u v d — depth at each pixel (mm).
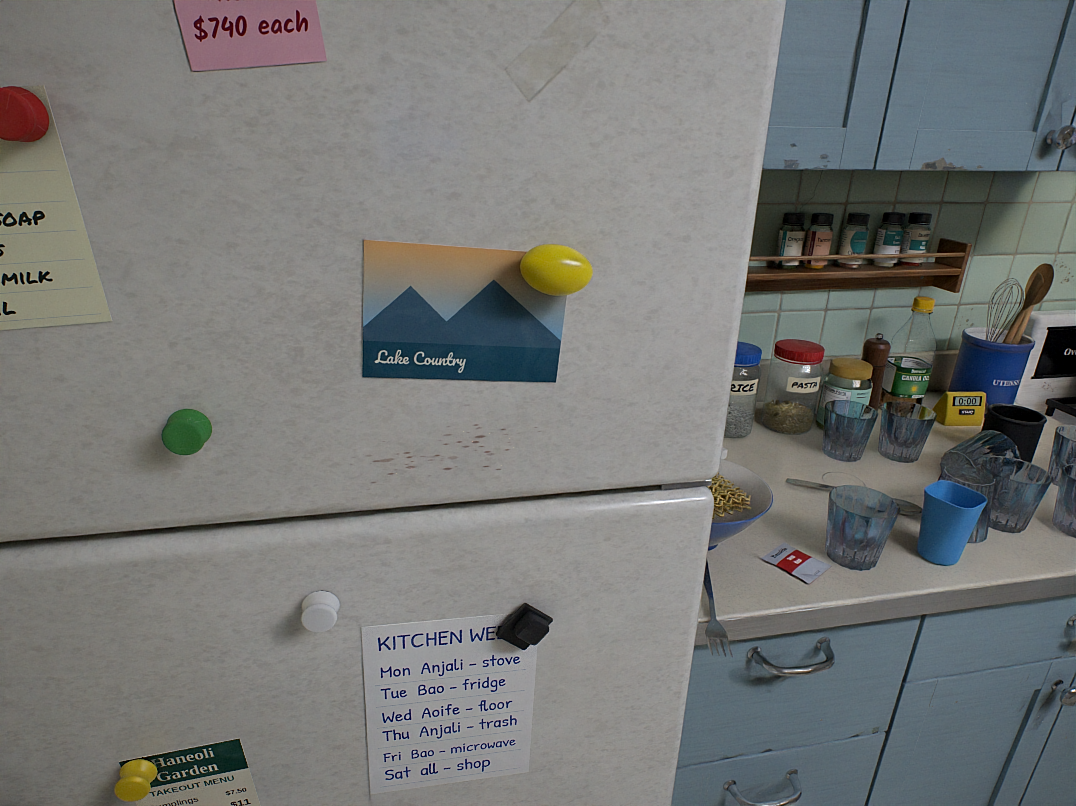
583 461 526
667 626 610
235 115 390
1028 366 1432
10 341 412
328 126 401
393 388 472
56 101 370
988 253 1415
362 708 577
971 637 945
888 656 925
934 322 1455
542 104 420
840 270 1294
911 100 924
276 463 476
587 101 425
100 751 541
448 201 431
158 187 396
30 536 463
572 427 512
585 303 476
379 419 479
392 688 574
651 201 457
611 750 659
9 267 396
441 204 431
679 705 654
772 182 1262
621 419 518
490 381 484
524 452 512
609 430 520
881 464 1168
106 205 394
